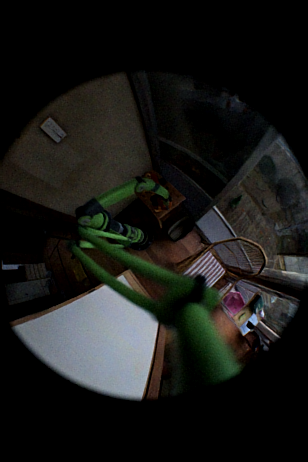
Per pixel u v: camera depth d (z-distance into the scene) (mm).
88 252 1612
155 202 860
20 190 222
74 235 1760
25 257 1556
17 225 989
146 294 1238
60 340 128
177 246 1326
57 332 151
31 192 321
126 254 113
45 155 237
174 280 83
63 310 276
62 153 327
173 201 896
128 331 503
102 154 559
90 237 137
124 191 398
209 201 723
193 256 919
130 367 205
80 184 661
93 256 1575
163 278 90
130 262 105
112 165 721
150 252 1388
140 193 978
